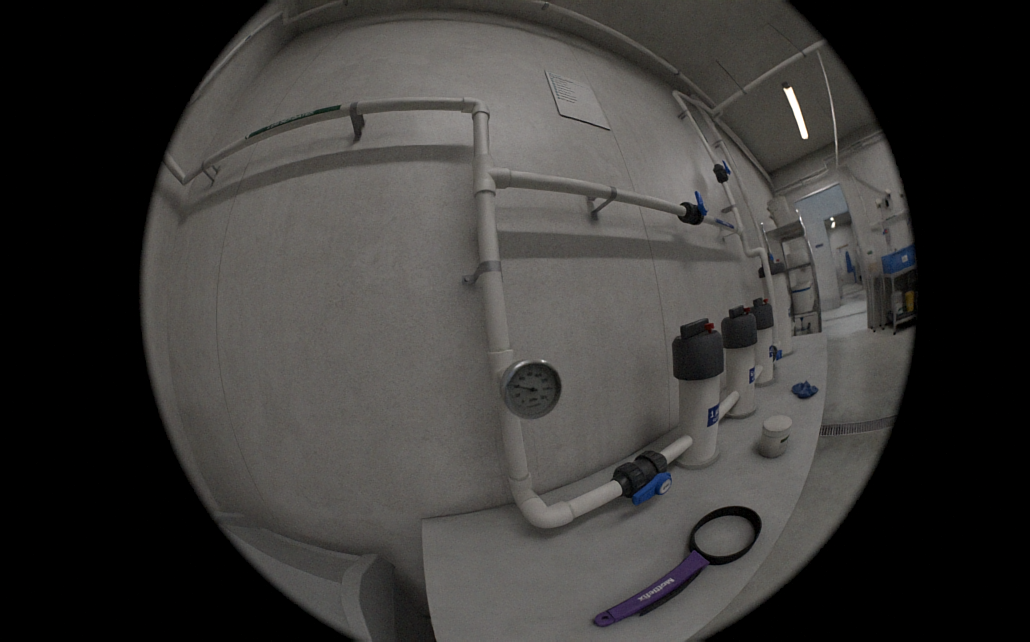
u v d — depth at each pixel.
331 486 0.268
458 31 0.595
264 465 0.195
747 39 0.465
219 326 0.211
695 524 0.196
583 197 0.602
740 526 0.133
